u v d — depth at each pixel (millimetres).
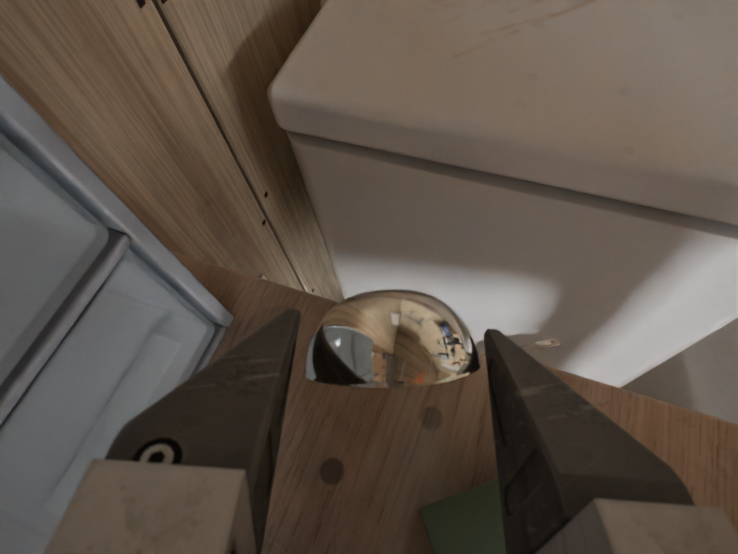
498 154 387
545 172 385
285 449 223
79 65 326
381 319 107
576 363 712
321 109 417
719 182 335
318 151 473
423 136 400
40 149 130
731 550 68
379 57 431
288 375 117
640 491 82
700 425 212
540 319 625
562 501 80
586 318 577
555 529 82
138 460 75
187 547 58
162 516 60
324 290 976
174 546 58
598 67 397
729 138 346
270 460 99
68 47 315
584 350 661
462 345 112
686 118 359
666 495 83
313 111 422
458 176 433
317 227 841
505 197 431
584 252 461
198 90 448
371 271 685
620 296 507
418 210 501
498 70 407
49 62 306
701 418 214
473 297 639
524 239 478
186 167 461
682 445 209
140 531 59
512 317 650
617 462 88
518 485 100
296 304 262
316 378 115
